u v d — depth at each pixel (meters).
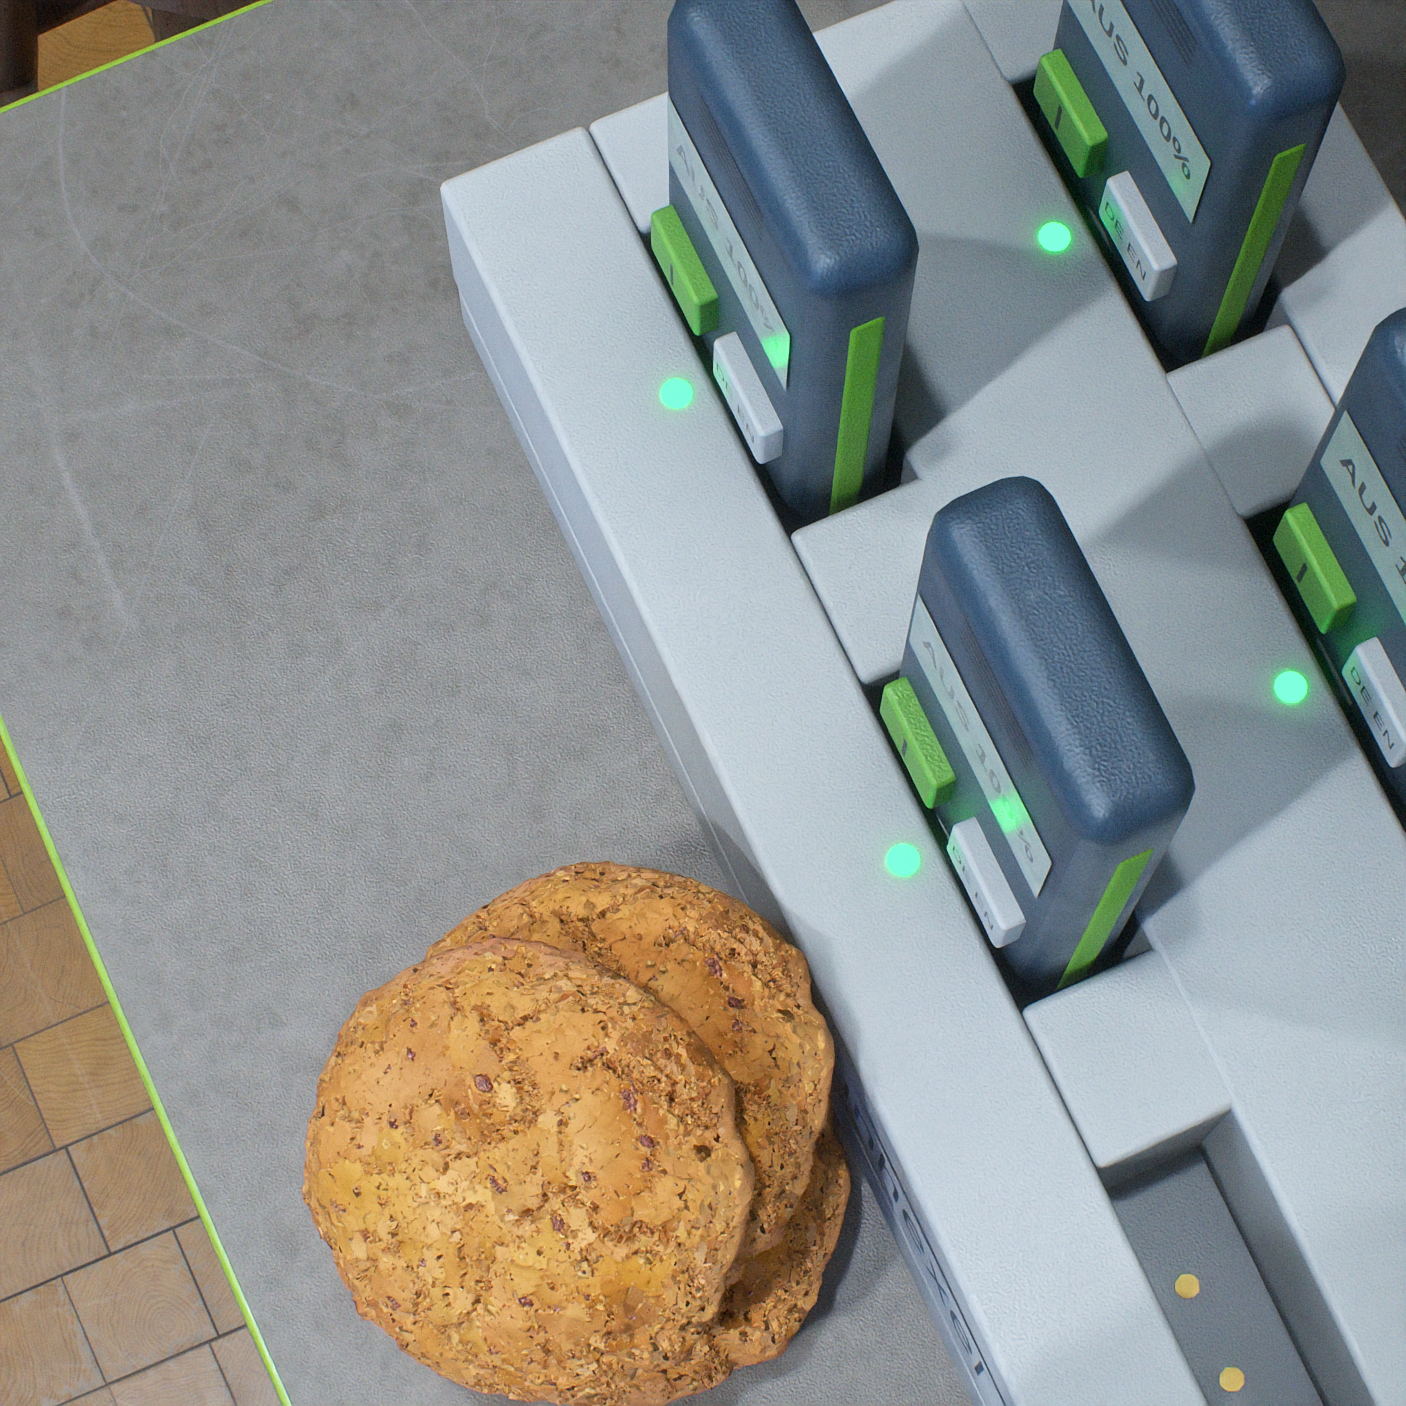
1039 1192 0.626
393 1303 0.613
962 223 0.679
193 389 0.743
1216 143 0.595
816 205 0.566
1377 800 0.647
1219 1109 0.631
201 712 0.723
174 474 0.738
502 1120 0.600
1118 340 0.672
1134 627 0.656
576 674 0.726
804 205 0.567
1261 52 0.575
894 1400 0.684
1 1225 1.591
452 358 0.745
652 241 0.656
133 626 0.728
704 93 0.578
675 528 0.661
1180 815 0.545
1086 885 0.568
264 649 0.727
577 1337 0.600
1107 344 0.672
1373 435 0.581
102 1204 1.594
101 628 0.728
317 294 0.749
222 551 0.733
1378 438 0.579
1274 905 0.641
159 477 0.738
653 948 0.624
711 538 0.660
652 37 0.767
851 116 0.574
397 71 0.764
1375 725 0.631
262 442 0.740
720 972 0.621
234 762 0.720
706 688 0.652
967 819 0.615
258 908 0.712
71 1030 1.616
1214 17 0.578
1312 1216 0.625
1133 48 0.614
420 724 0.723
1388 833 0.645
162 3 0.966
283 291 0.750
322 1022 0.705
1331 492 0.615
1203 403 0.669
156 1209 1.593
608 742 0.722
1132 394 0.669
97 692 0.724
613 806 0.718
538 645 0.728
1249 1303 0.666
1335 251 0.678
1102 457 0.665
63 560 0.732
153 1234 1.590
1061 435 0.666
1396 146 0.761
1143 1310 0.620
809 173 0.568
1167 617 0.656
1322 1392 0.655
